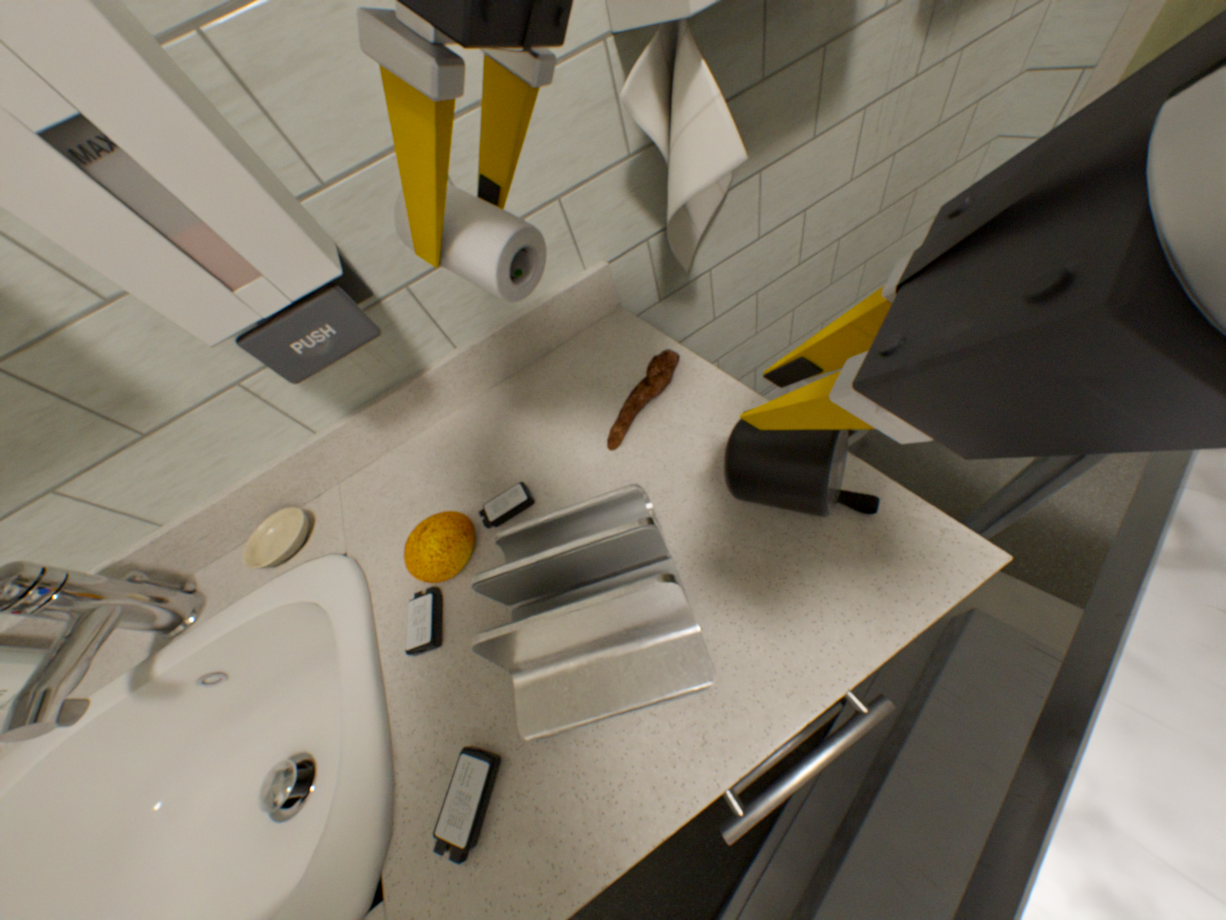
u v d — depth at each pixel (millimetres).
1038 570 887
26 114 189
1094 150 74
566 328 523
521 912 218
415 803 265
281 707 472
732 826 284
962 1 525
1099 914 167
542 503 384
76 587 357
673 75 378
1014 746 581
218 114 269
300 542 441
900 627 243
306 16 272
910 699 703
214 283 260
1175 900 163
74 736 380
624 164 441
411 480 462
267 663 447
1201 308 57
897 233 792
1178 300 57
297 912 239
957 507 1012
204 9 251
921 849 550
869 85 536
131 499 407
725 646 265
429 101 141
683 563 307
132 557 430
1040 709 595
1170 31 663
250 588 435
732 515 319
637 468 375
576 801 240
